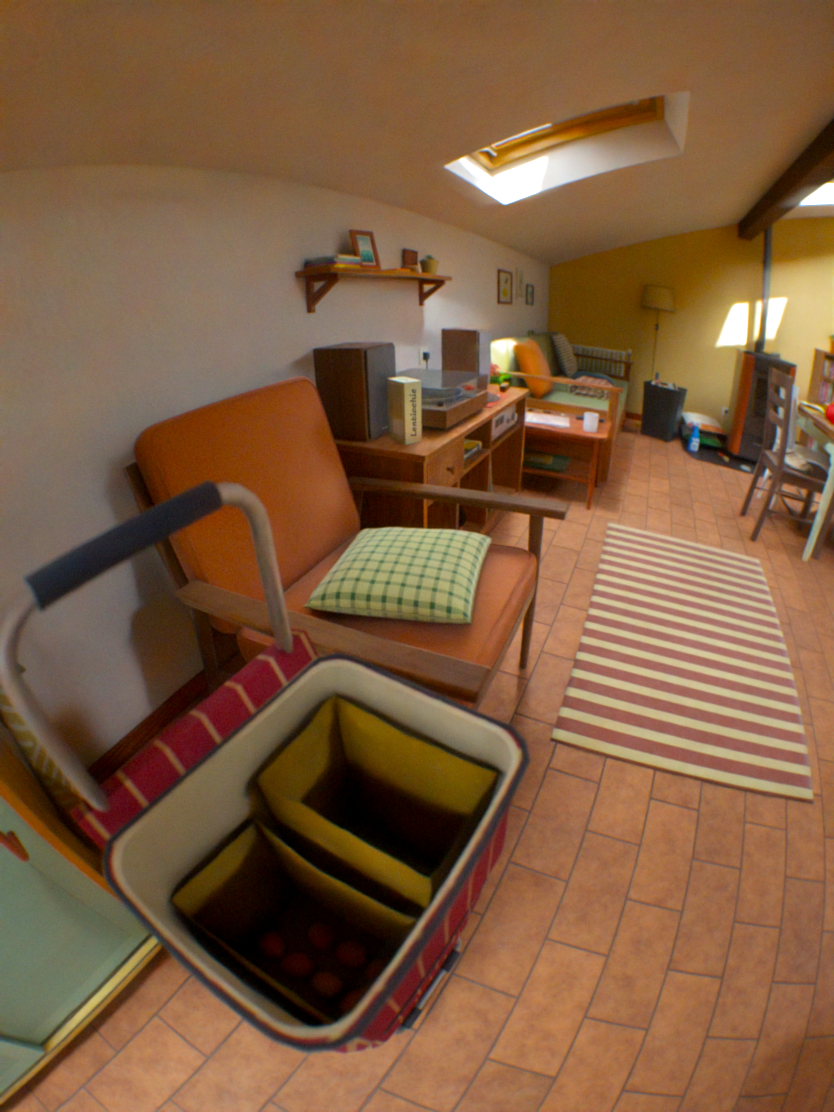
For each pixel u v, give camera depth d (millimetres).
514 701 1350
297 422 1209
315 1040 196
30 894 429
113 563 292
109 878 284
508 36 555
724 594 1731
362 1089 474
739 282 3065
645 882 814
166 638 1237
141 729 1186
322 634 784
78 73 323
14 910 397
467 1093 458
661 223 2702
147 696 1205
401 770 535
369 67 634
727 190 1805
